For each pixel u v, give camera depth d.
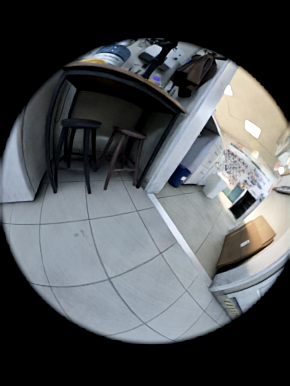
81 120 0.307
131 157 1.013
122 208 0.593
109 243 0.388
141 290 0.259
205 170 1.297
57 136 0.408
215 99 0.308
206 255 0.573
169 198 0.945
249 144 2.081
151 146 0.739
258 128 0.868
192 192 1.392
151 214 0.675
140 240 0.484
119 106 0.553
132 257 0.387
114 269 0.299
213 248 0.667
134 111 0.658
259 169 2.022
